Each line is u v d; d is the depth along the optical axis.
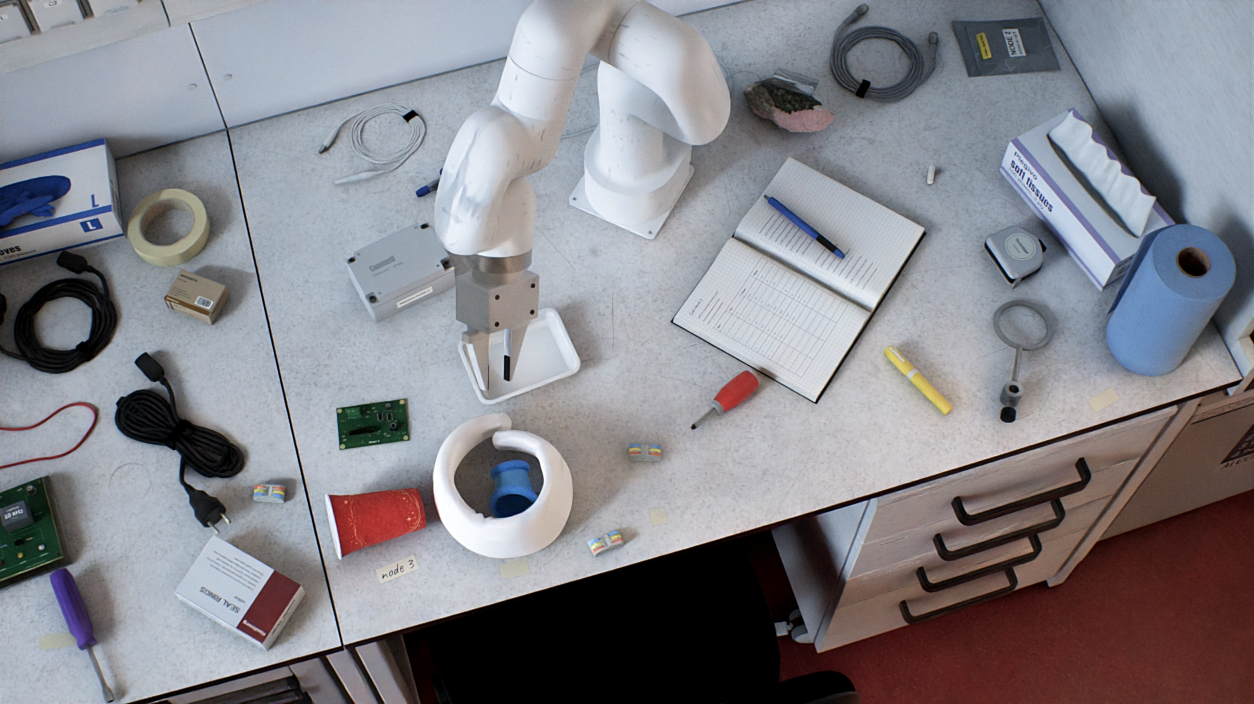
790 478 1.886
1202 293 1.769
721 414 1.927
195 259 2.044
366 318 1.998
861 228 2.035
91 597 1.823
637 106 1.838
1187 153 1.935
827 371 1.941
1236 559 2.765
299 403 1.942
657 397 1.939
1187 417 2.106
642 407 1.933
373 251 1.979
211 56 2.003
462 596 1.821
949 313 1.990
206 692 1.894
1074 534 2.440
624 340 1.978
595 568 1.835
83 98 1.994
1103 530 2.617
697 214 2.065
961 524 2.192
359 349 1.977
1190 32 1.845
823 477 1.885
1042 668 2.679
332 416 1.933
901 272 2.019
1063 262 2.024
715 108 1.751
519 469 1.852
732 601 2.165
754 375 1.923
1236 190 1.841
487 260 1.723
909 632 2.716
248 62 2.036
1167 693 2.650
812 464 1.894
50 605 1.819
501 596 1.821
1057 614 2.725
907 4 2.232
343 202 2.082
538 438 1.847
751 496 1.875
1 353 1.982
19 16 1.578
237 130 2.142
